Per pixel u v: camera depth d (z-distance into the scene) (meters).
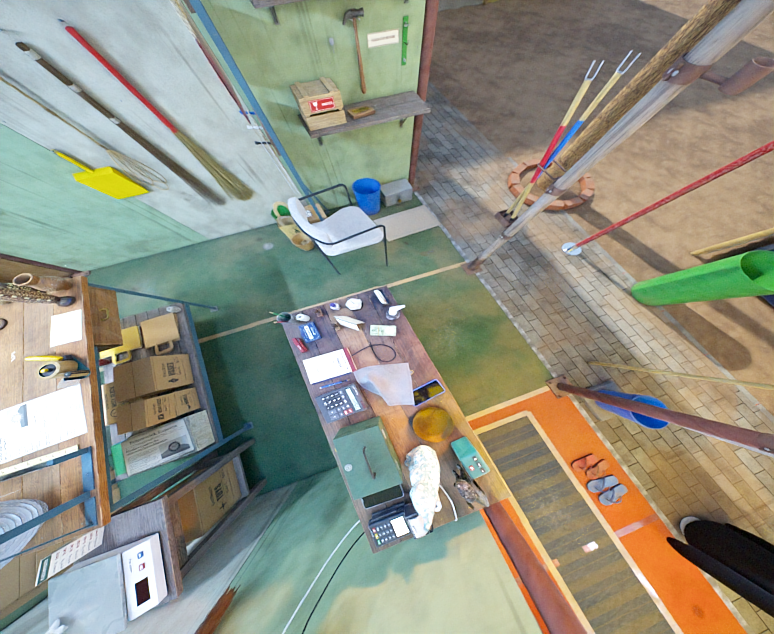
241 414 1.508
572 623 0.441
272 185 1.630
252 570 0.823
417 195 2.134
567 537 1.283
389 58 1.117
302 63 1.032
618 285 1.809
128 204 1.426
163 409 1.087
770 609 0.907
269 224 2.027
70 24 0.752
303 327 0.830
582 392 1.338
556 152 0.877
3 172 1.074
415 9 0.977
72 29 0.749
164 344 1.389
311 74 1.082
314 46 0.990
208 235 1.918
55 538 0.624
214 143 1.241
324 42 0.988
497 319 1.720
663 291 1.570
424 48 1.121
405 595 0.586
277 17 0.875
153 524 0.837
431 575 0.613
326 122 1.169
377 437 0.646
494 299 1.776
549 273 1.849
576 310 1.740
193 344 1.398
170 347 1.364
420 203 2.103
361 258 1.908
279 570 0.785
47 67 0.807
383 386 0.767
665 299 1.595
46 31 0.750
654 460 1.406
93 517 0.702
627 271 1.851
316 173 1.649
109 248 1.719
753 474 1.379
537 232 1.986
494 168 2.246
